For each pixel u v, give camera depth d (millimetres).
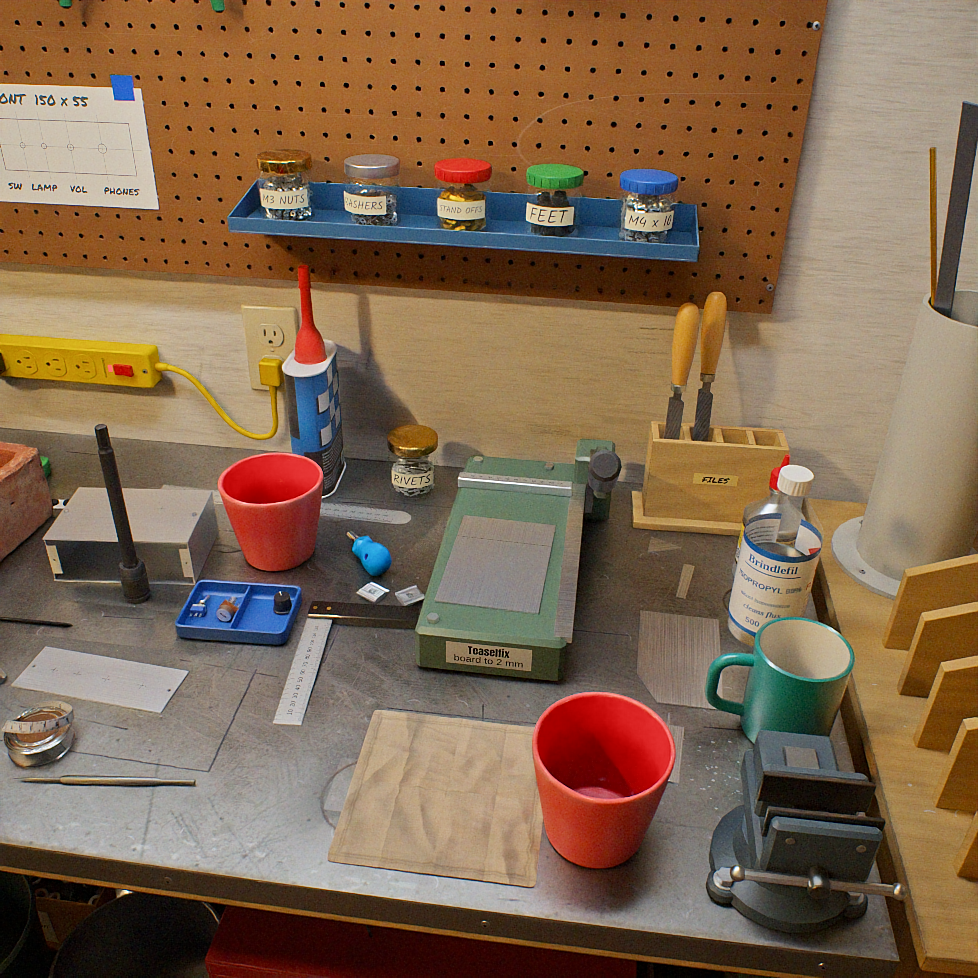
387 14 937
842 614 983
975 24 895
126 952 1389
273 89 989
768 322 1078
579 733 752
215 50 976
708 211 998
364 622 945
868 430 1132
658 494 1097
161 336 1188
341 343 1161
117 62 994
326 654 912
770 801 650
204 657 904
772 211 990
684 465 1074
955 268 866
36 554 1036
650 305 1086
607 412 1164
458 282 1075
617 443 1185
